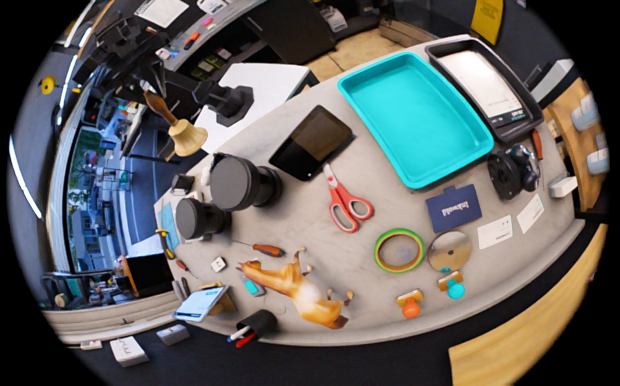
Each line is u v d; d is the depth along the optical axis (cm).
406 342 20.9
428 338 19.0
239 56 119.3
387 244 31.3
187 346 31.0
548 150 15.6
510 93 19.5
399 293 29.0
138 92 18.9
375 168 33.3
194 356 25.6
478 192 24.8
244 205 31.0
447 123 27.5
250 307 43.0
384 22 92.5
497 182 21.3
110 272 261.7
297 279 26.8
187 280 56.6
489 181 23.8
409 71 30.4
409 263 28.7
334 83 37.7
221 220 43.4
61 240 126.9
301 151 33.4
